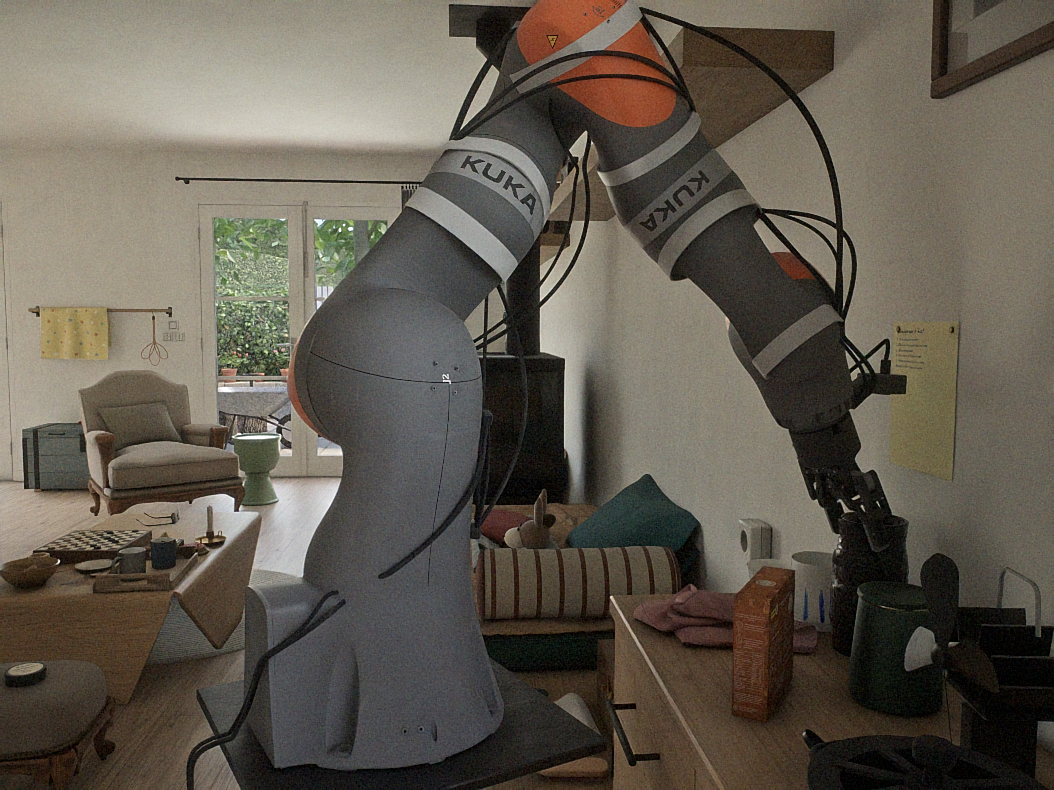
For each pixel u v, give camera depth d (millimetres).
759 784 773
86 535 3232
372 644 813
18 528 5078
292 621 806
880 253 1200
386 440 784
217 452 5162
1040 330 873
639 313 2754
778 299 931
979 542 976
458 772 791
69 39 3950
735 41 1328
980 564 974
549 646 1896
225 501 5867
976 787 592
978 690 753
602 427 3444
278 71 4441
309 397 836
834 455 1021
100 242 6527
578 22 891
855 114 1273
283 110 5256
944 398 1042
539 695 956
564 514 3026
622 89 908
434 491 811
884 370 1053
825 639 1130
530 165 897
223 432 5398
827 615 1149
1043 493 869
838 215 964
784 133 1546
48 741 2074
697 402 2102
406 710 807
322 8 3550
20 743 2052
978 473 977
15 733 2049
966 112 998
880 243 1200
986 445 962
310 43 3995
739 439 1794
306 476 6782
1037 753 831
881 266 1197
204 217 6577
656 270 2522
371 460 791
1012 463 918
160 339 6619
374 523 804
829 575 1145
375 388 781
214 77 4554
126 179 6508
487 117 894
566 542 2629
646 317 2654
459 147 894
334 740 818
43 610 2685
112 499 4784
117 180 6503
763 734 867
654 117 926
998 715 726
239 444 5705
